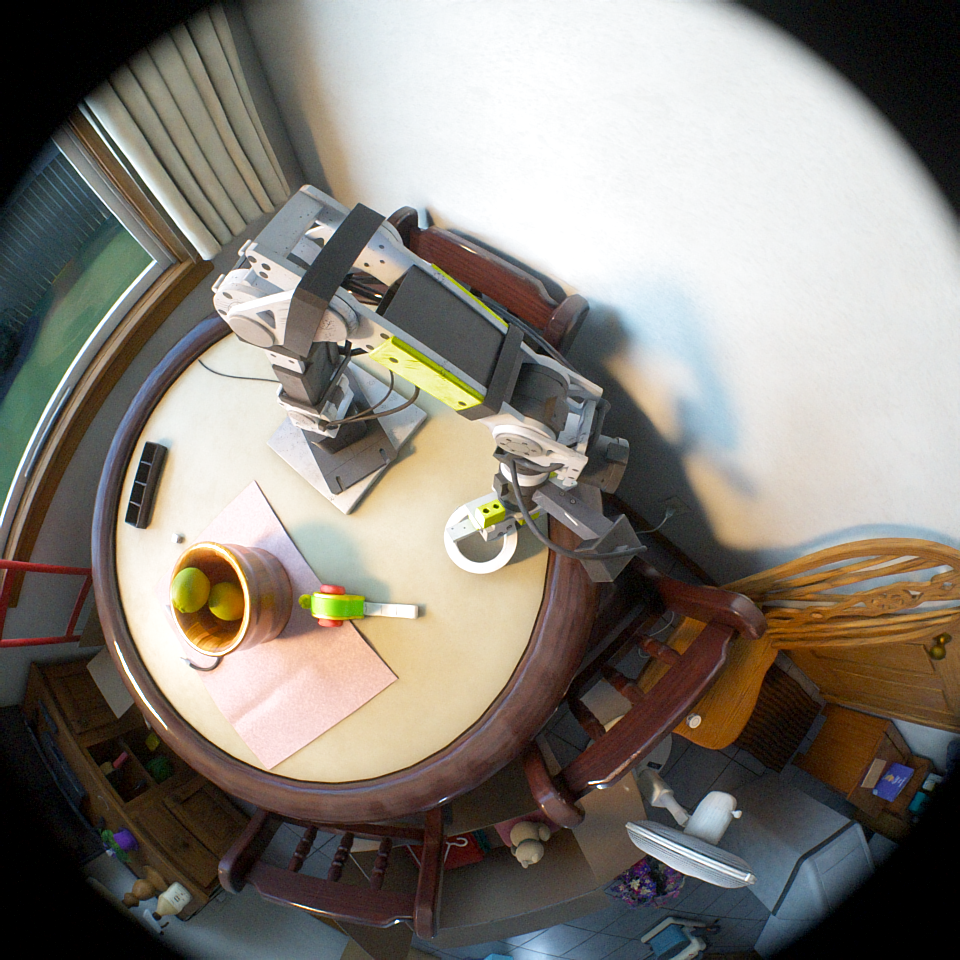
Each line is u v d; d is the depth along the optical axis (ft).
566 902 2.072
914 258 0.432
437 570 1.832
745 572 3.167
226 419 2.015
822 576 1.547
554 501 1.304
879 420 1.005
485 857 3.187
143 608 1.741
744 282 1.161
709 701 2.514
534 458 1.064
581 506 1.287
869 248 0.576
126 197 1.222
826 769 2.697
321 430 1.480
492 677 1.716
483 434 1.983
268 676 1.674
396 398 1.976
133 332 1.992
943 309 0.431
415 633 1.763
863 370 0.942
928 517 0.952
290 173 2.280
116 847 1.199
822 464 1.508
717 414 1.966
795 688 3.714
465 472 1.939
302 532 1.868
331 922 2.722
